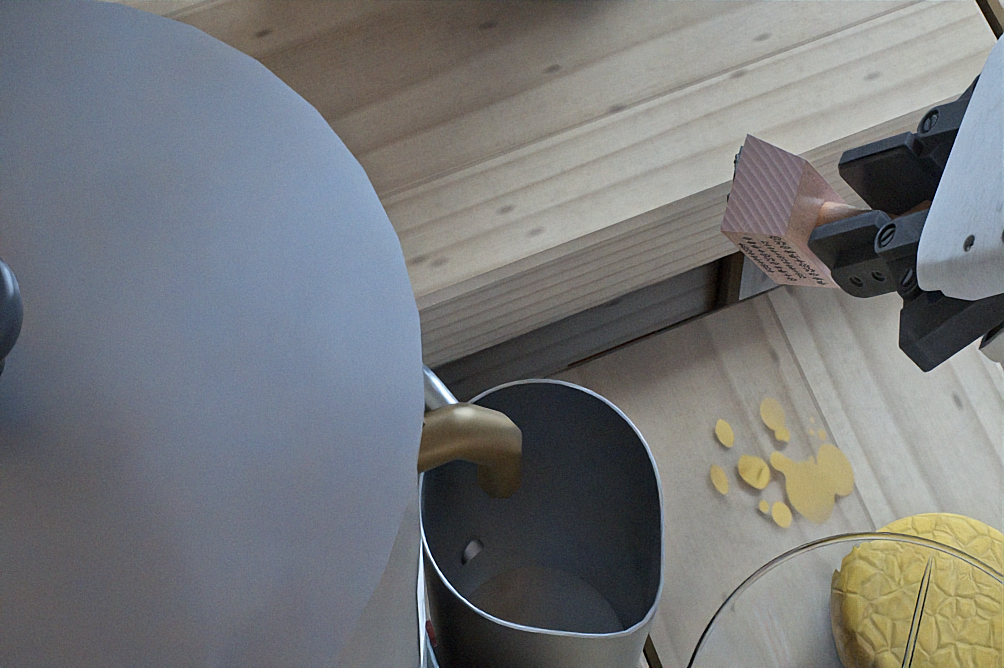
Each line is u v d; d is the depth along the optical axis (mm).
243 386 568
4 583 540
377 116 973
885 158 869
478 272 936
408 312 585
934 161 859
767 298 1004
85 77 616
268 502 555
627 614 914
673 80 982
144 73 618
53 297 574
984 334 799
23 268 578
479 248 942
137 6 1001
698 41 992
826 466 963
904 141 860
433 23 997
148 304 575
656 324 1080
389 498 560
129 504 550
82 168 597
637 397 980
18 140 602
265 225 593
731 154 964
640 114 974
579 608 929
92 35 625
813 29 995
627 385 983
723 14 999
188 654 537
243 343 574
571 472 888
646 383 984
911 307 820
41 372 564
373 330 581
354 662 564
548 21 997
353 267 590
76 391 561
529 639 808
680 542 948
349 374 574
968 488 960
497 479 792
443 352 959
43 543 544
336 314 582
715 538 949
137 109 610
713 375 986
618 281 973
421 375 577
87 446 555
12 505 547
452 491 872
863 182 888
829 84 982
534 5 1001
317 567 549
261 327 577
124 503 550
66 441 555
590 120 972
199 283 581
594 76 983
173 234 588
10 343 546
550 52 989
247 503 554
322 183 602
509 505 905
